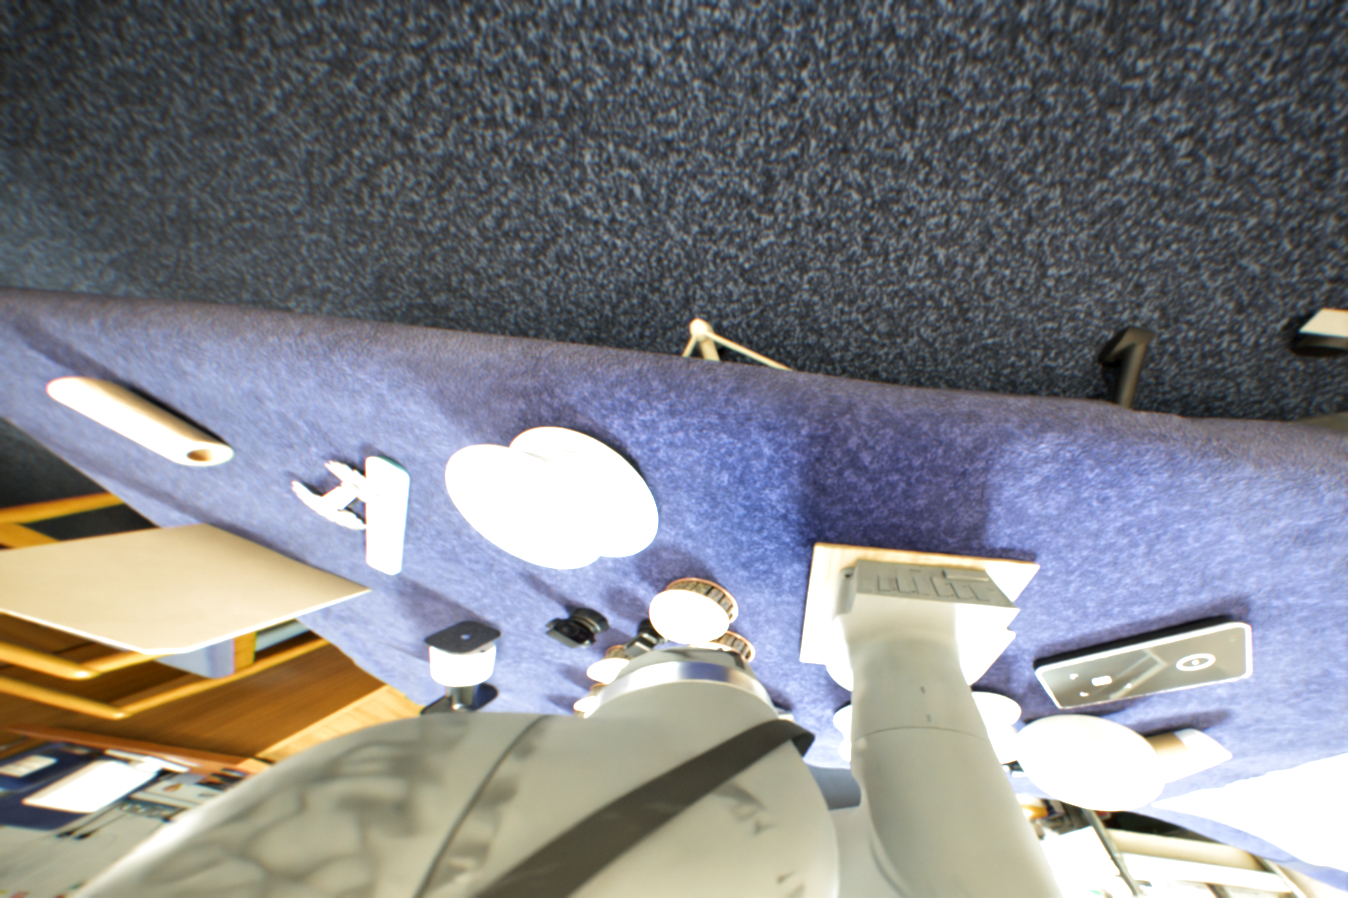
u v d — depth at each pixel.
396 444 0.257
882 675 0.209
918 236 0.501
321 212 0.561
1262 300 0.505
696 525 0.278
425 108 0.471
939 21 0.384
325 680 1.338
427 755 0.060
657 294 0.584
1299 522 0.217
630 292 0.586
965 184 0.462
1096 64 0.391
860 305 0.563
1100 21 0.373
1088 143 0.428
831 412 0.211
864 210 0.489
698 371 0.211
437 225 0.555
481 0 0.408
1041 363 0.588
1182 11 0.364
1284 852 0.547
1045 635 0.320
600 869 0.050
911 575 0.249
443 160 0.504
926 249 0.509
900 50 0.399
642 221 0.524
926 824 0.124
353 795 0.051
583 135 0.472
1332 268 0.476
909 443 0.215
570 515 0.210
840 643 0.254
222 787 1.376
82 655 1.662
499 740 0.067
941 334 0.577
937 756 0.149
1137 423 0.202
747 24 0.399
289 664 1.392
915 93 0.418
